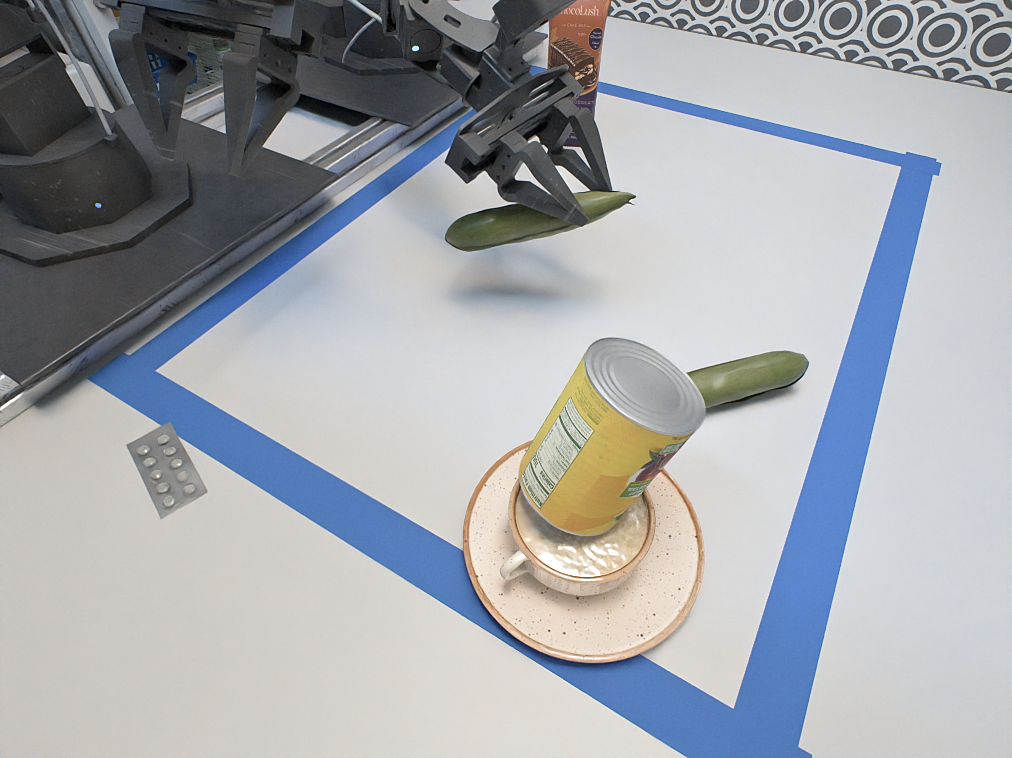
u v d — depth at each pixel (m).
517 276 0.612
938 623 0.377
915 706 0.345
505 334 0.555
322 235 0.662
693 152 0.784
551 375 0.520
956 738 0.335
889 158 0.770
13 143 0.524
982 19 0.862
